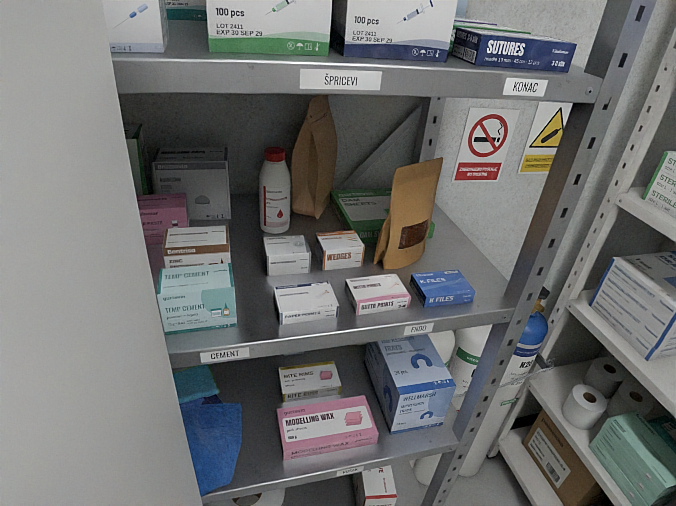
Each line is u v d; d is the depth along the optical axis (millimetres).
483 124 1007
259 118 868
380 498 979
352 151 963
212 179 776
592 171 1186
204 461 754
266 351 580
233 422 866
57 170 177
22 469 126
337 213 863
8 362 125
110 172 265
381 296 634
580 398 1350
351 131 936
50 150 171
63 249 178
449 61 464
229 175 850
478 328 1260
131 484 250
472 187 1107
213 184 782
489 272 749
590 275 1451
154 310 385
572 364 1606
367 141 959
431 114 900
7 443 119
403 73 417
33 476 133
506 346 720
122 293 274
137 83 360
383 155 989
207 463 754
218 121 850
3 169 131
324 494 1132
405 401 822
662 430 1252
